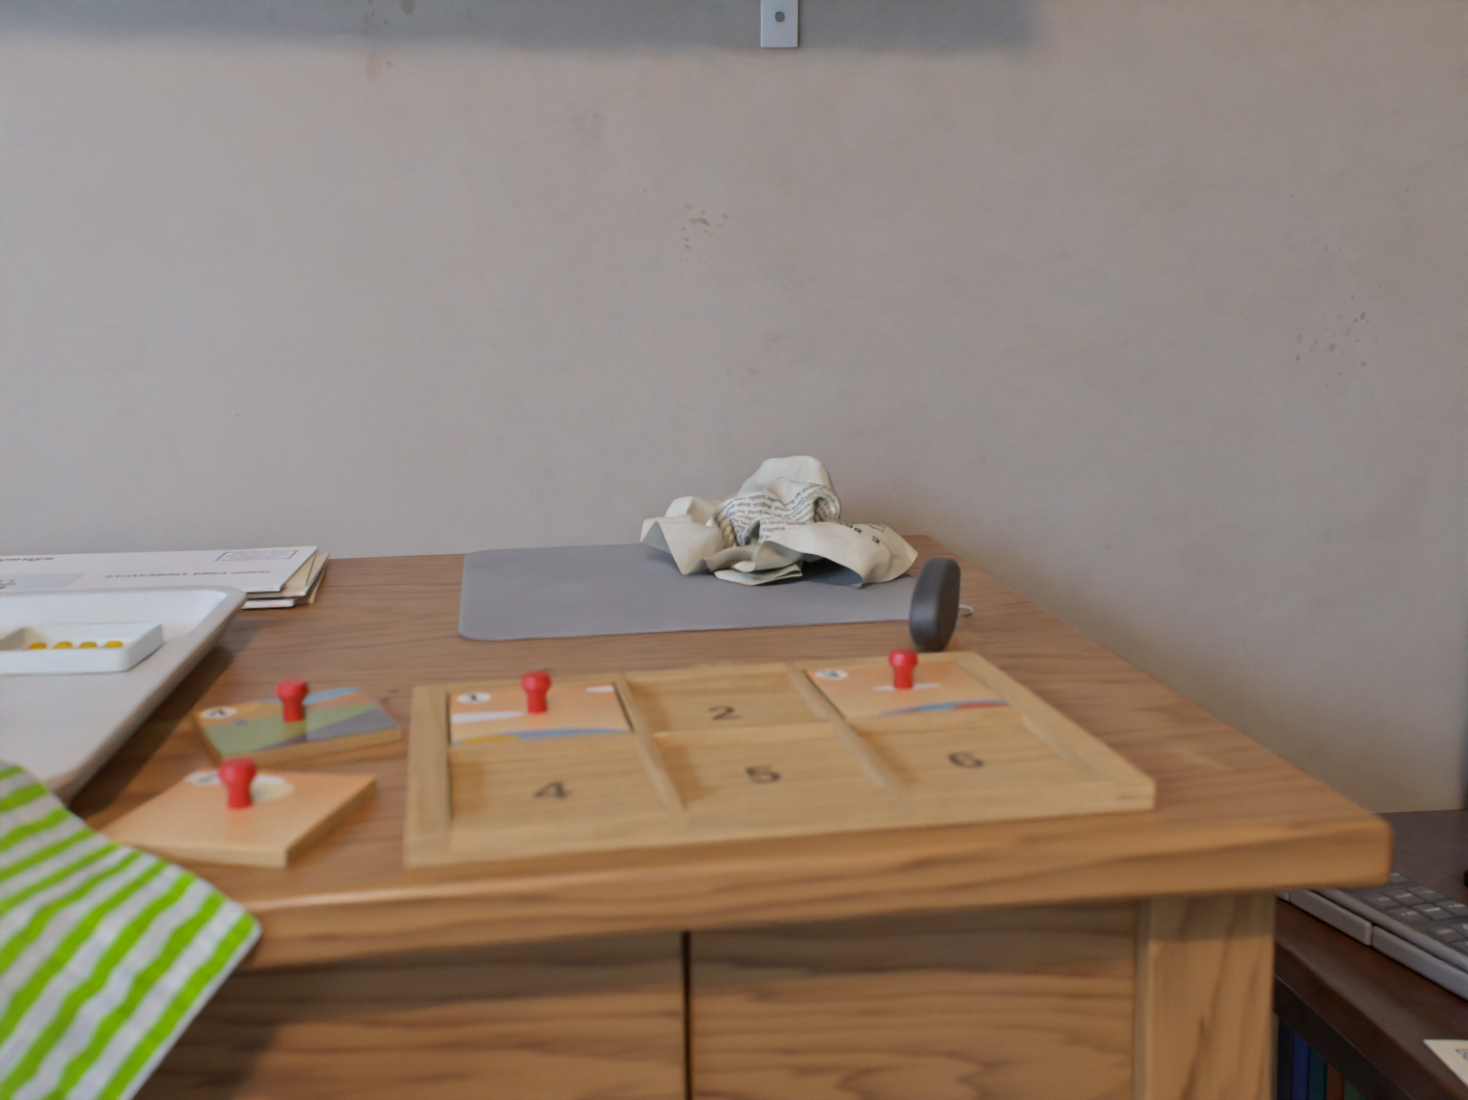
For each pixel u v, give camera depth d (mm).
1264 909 497
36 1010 412
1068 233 955
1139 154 952
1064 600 1000
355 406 911
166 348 889
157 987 415
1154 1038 500
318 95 876
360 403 911
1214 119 955
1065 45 933
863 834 461
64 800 485
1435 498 1024
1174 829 465
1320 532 1017
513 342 917
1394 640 1039
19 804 451
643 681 596
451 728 557
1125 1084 511
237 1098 463
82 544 903
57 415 888
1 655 637
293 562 822
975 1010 499
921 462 969
